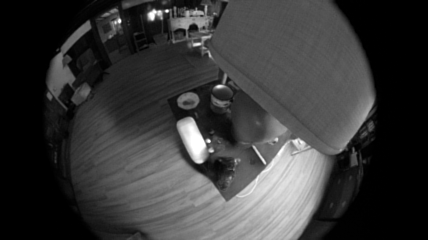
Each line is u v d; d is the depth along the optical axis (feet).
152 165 2.578
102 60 5.274
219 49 0.256
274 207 1.863
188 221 1.696
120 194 1.703
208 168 0.936
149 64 5.914
